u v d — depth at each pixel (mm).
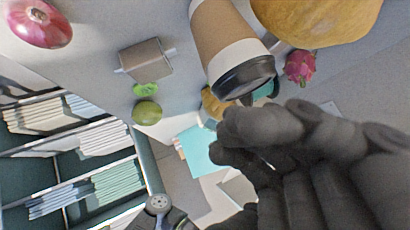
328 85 467
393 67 329
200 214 1574
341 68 404
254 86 147
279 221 57
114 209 1303
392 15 295
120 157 1556
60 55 147
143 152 1219
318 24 102
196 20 138
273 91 342
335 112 470
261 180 69
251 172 71
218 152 67
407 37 298
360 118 418
